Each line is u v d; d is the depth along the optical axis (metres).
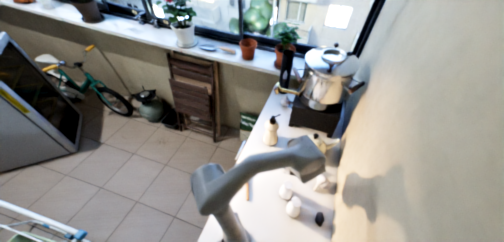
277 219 0.802
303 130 1.097
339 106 1.005
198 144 2.042
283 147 1.022
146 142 2.050
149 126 2.185
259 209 0.824
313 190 0.880
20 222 1.512
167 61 1.836
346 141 0.929
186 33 1.392
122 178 1.804
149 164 1.892
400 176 0.410
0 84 1.433
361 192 0.584
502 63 0.273
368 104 0.760
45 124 1.691
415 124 0.412
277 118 1.151
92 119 2.237
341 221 0.693
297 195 0.865
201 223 1.572
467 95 0.308
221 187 0.369
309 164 0.452
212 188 0.371
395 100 0.537
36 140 1.753
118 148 2.004
